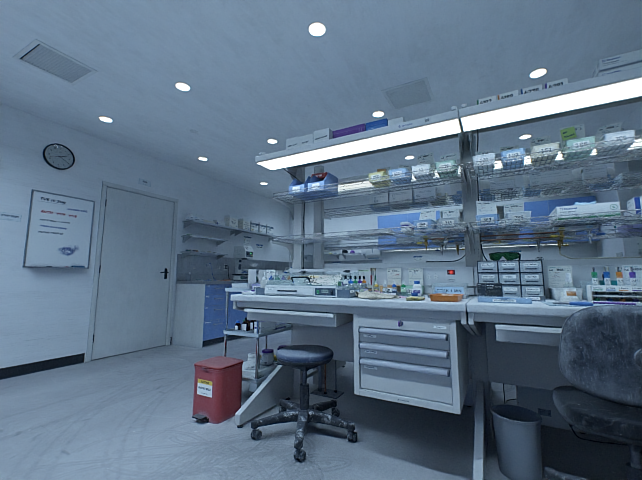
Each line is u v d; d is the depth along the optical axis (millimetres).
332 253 6713
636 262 1955
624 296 1383
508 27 2144
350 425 1832
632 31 2185
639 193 4489
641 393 1022
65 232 3485
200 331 4287
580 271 1728
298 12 2023
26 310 3172
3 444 1830
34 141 3307
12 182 3137
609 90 1436
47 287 3328
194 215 4758
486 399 1900
